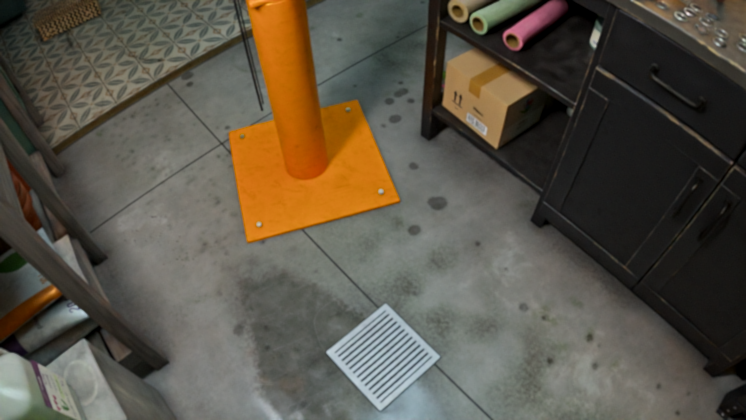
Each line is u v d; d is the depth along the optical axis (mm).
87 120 1905
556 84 1191
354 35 2158
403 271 1483
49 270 812
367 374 1303
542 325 1373
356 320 1396
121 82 2038
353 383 1289
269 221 1577
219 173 1711
